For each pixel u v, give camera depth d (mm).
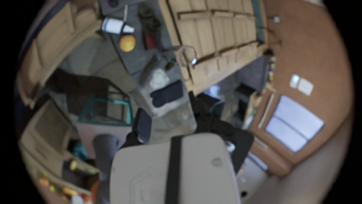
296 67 791
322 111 454
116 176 53
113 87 834
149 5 294
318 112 546
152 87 531
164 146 64
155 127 1348
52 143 242
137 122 111
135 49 392
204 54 583
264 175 2377
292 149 1282
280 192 812
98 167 334
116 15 258
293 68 852
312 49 377
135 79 461
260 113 1986
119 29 272
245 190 2277
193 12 408
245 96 1776
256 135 2396
